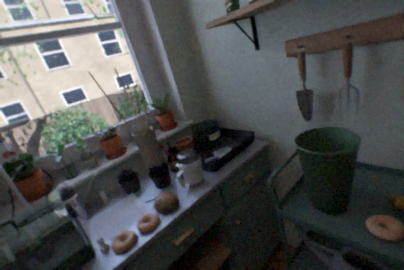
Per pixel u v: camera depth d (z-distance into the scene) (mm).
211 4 1094
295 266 896
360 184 792
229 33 1093
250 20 975
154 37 1246
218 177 967
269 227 1303
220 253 1136
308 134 741
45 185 958
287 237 1467
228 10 895
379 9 657
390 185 752
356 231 631
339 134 701
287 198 814
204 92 1448
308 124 999
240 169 1047
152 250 765
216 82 1321
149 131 1025
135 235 744
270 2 701
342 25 742
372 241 592
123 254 703
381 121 784
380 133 803
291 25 861
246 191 1102
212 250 1166
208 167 1006
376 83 744
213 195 942
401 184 743
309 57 866
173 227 816
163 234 789
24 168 891
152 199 936
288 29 877
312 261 896
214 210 958
